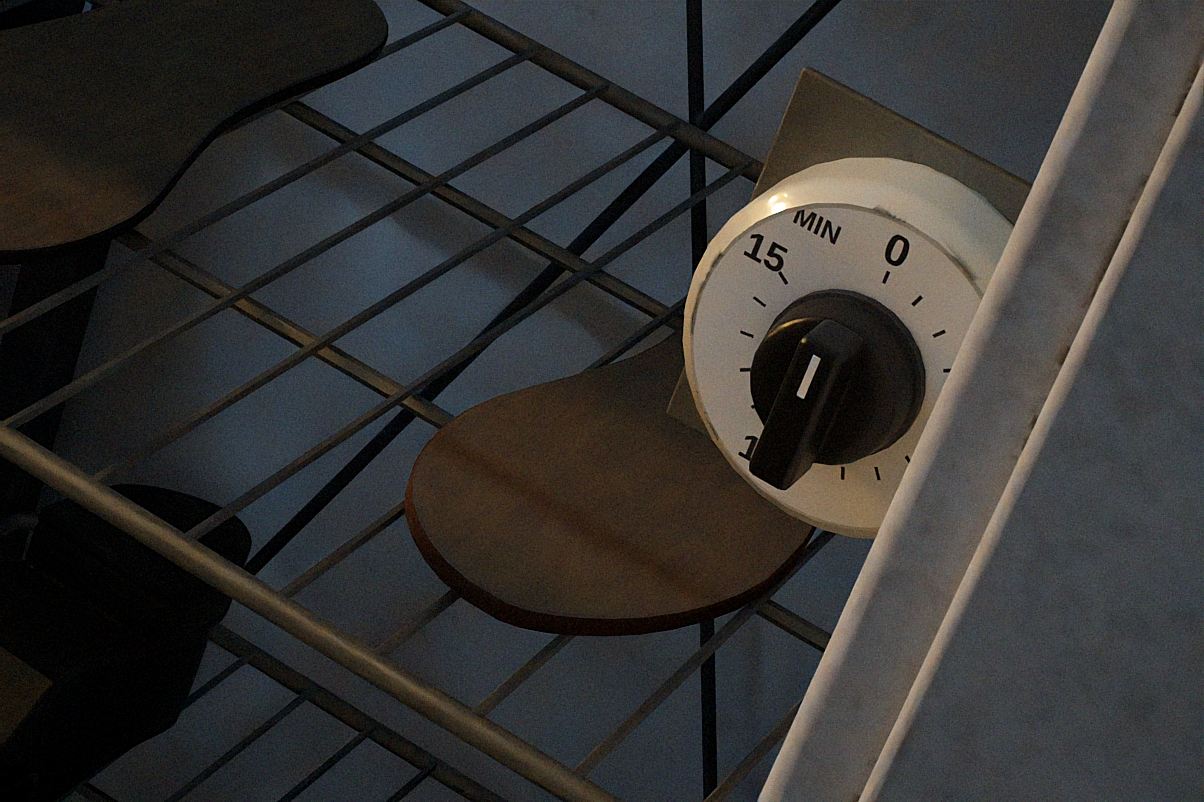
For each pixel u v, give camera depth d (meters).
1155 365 0.293
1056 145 0.298
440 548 0.836
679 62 1.178
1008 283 0.304
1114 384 0.296
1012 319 0.305
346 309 1.283
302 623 0.801
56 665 1.090
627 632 0.839
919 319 0.645
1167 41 0.289
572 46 1.196
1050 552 0.305
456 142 1.234
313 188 1.271
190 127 0.990
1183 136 0.285
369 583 1.324
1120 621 0.304
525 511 0.864
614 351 0.969
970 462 0.312
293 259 0.953
